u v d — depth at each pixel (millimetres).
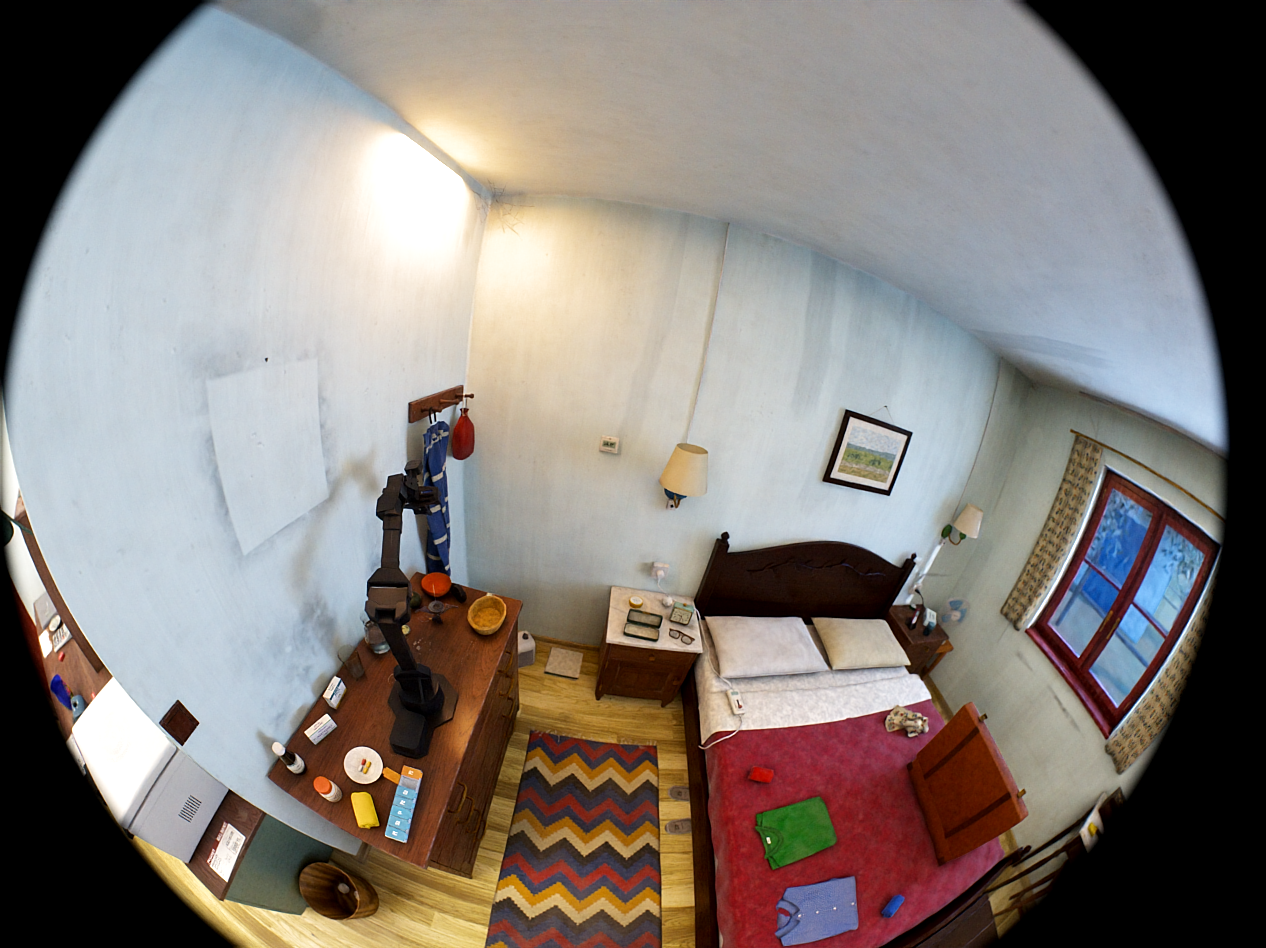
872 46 162
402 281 880
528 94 516
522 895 607
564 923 505
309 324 569
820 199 778
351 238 604
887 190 560
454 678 878
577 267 1341
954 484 1540
